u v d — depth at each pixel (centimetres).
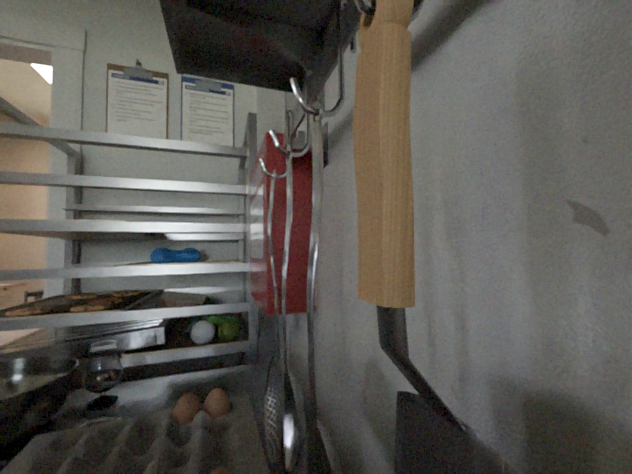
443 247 21.9
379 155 10.8
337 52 21.8
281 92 81.4
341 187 40.6
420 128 24.5
